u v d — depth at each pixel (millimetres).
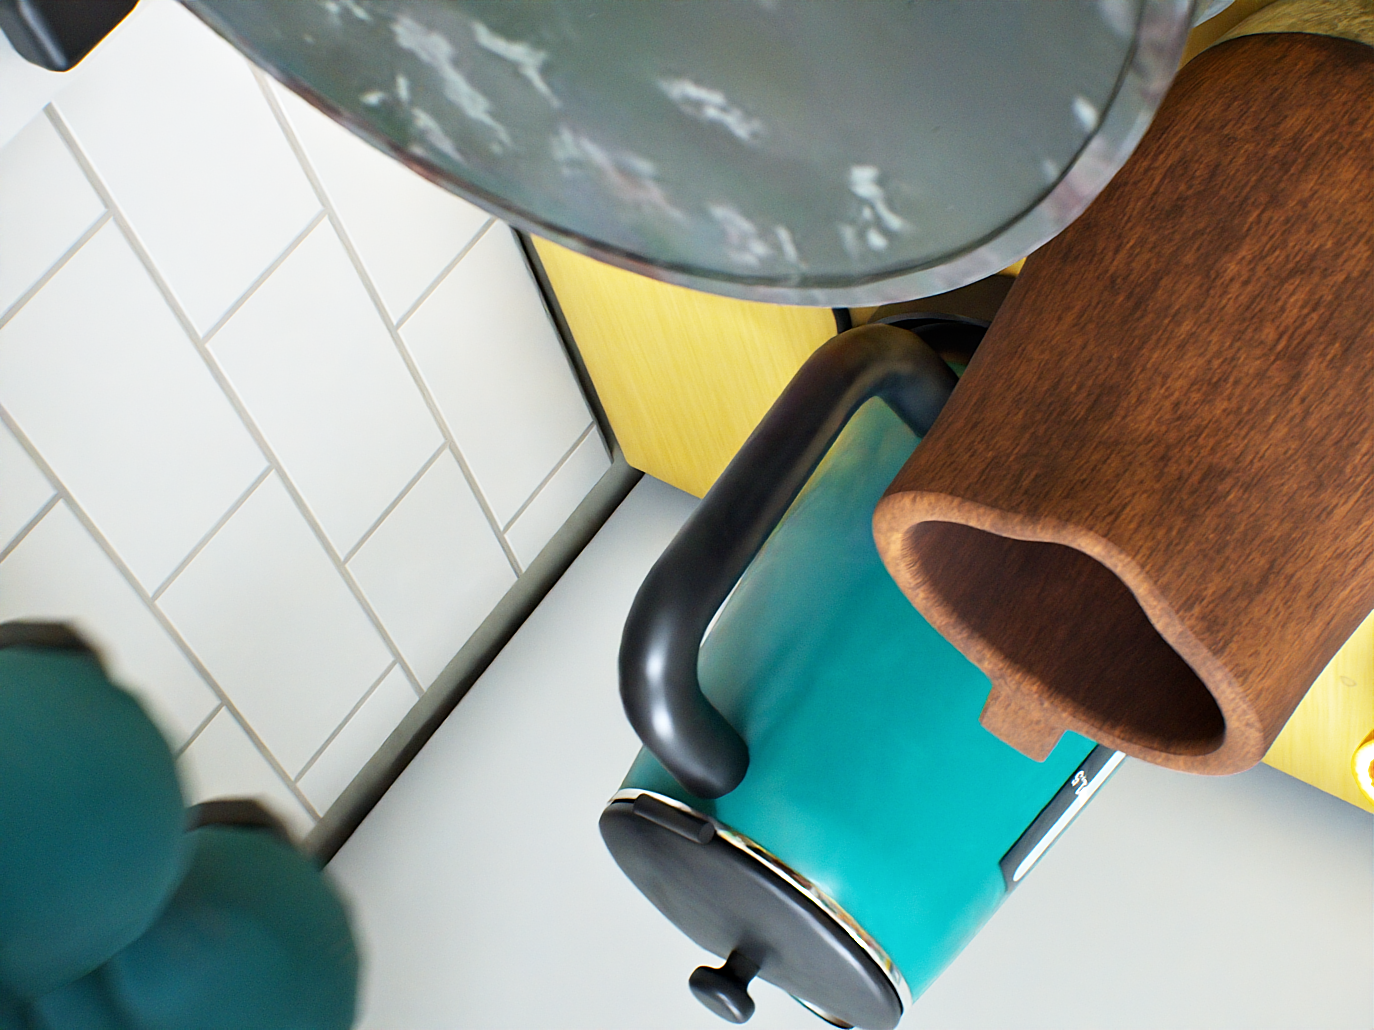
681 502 1097
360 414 931
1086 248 532
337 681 989
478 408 994
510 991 967
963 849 708
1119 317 513
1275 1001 889
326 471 927
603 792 1013
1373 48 541
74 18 659
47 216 759
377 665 1008
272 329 868
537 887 993
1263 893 916
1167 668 573
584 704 1042
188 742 924
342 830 1054
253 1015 99
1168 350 503
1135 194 531
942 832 703
